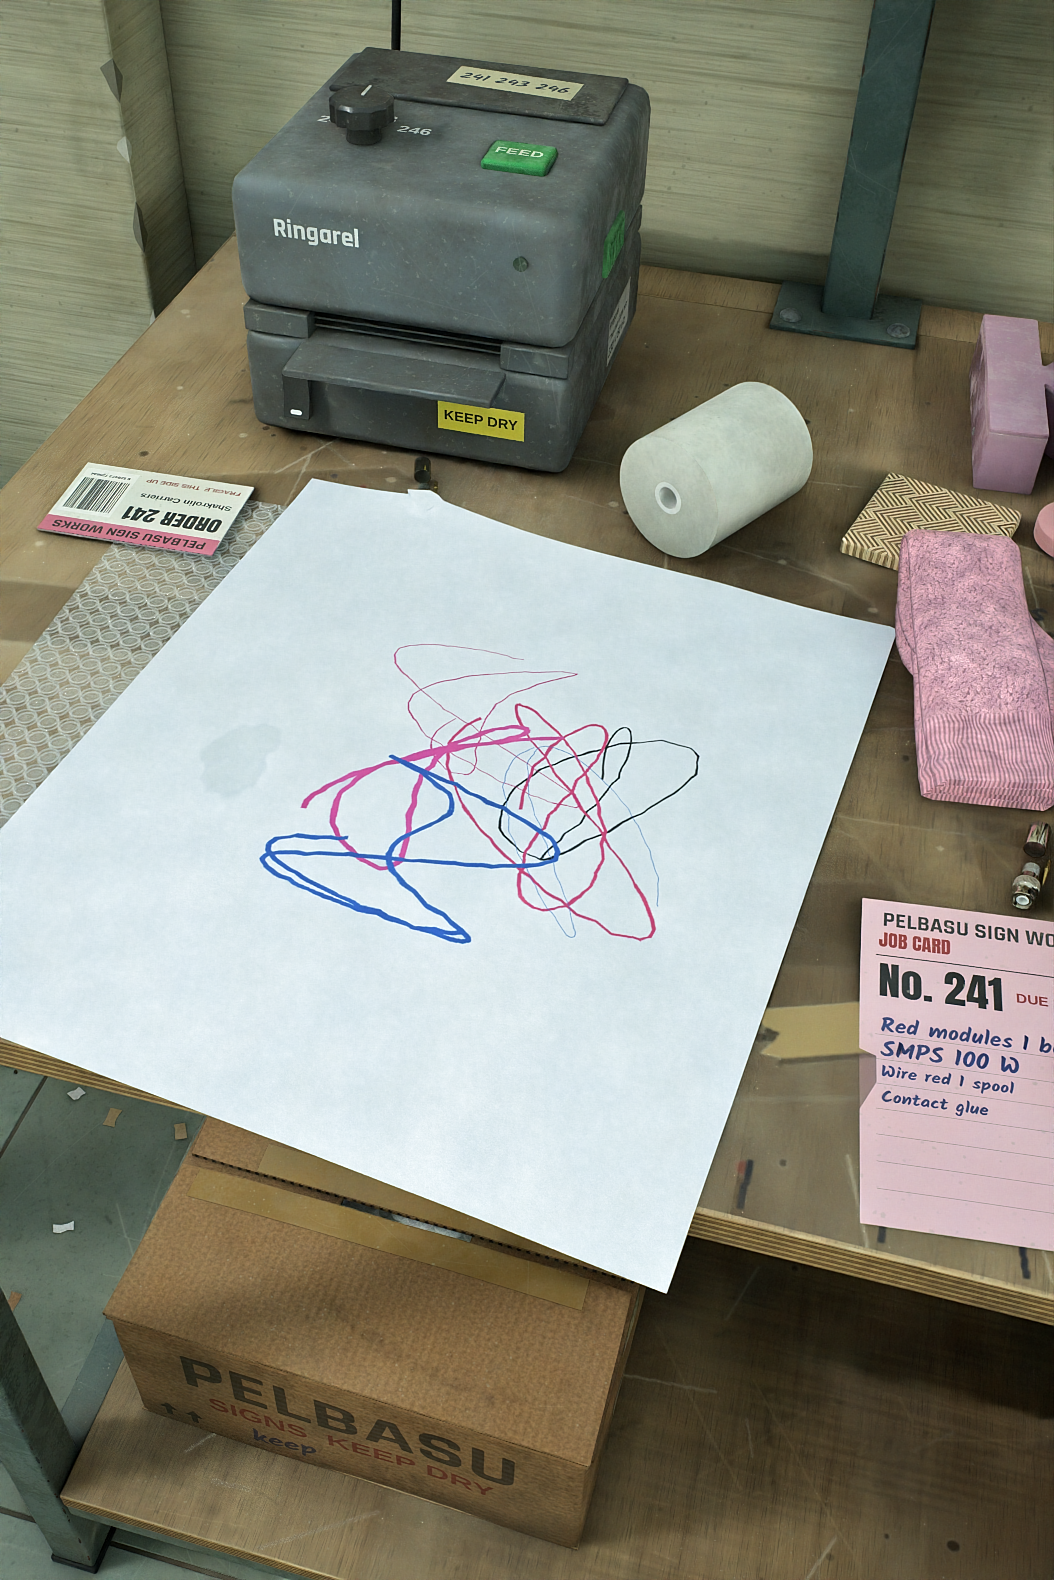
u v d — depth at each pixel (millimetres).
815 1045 595
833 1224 541
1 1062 600
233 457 879
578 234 767
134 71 1024
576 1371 992
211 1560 1203
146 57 1036
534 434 845
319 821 670
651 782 692
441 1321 1014
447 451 868
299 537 820
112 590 789
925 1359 1168
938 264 1027
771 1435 1124
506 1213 540
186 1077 574
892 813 687
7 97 1031
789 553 826
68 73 1008
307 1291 1027
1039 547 835
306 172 789
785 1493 1095
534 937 626
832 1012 607
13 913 629
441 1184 546
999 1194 550
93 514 828
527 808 679
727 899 647
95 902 634
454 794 684
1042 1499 1096
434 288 799
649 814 678
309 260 806
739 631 773
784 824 679
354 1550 1061
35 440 1233
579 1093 573
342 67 897
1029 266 1013
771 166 1011
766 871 659
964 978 616
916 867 664
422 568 802
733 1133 566
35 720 717
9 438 1239
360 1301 1023
